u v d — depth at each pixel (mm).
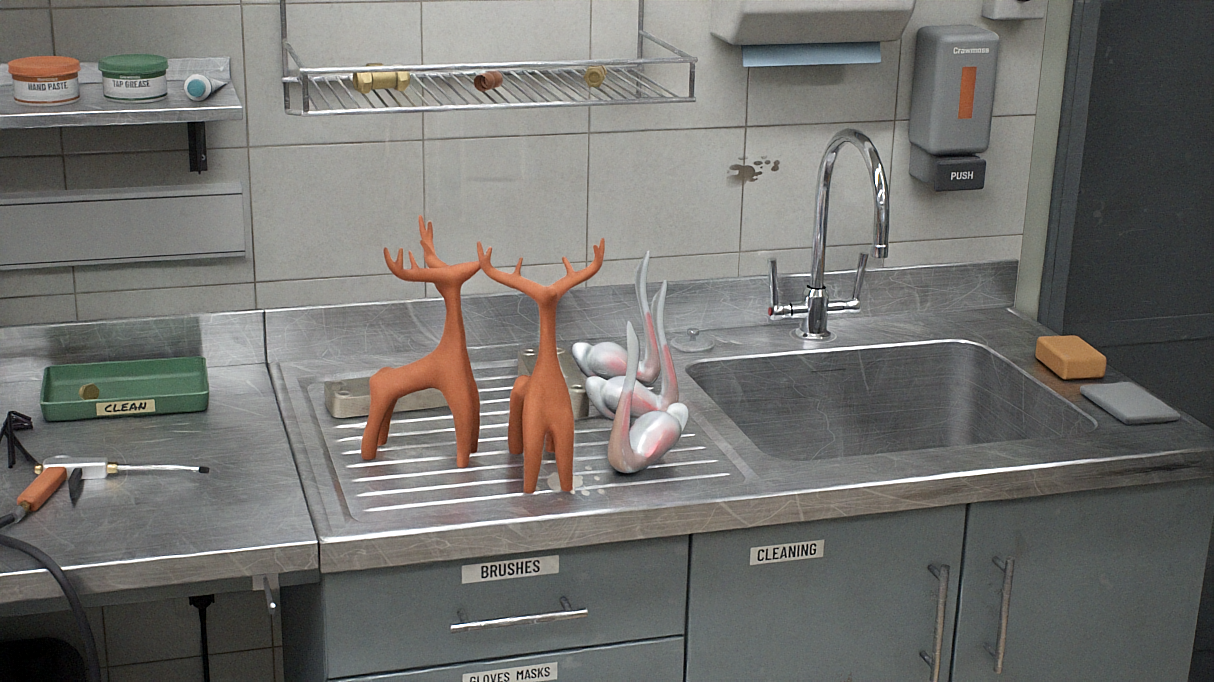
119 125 2336
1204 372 3278
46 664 2320
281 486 2082
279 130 2400
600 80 2339
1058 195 2787
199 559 1909
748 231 2658
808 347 2610
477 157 2494
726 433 2276
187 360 2420
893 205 2715
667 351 2291
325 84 2397
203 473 2096
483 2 2422
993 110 2709
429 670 2064
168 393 2357
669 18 2507
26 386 2381
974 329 2709
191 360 2422
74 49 2287
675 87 2545
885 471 2168
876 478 2142
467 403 2135
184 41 2323
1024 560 2264
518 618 2027
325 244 2473
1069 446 2259
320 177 2438
